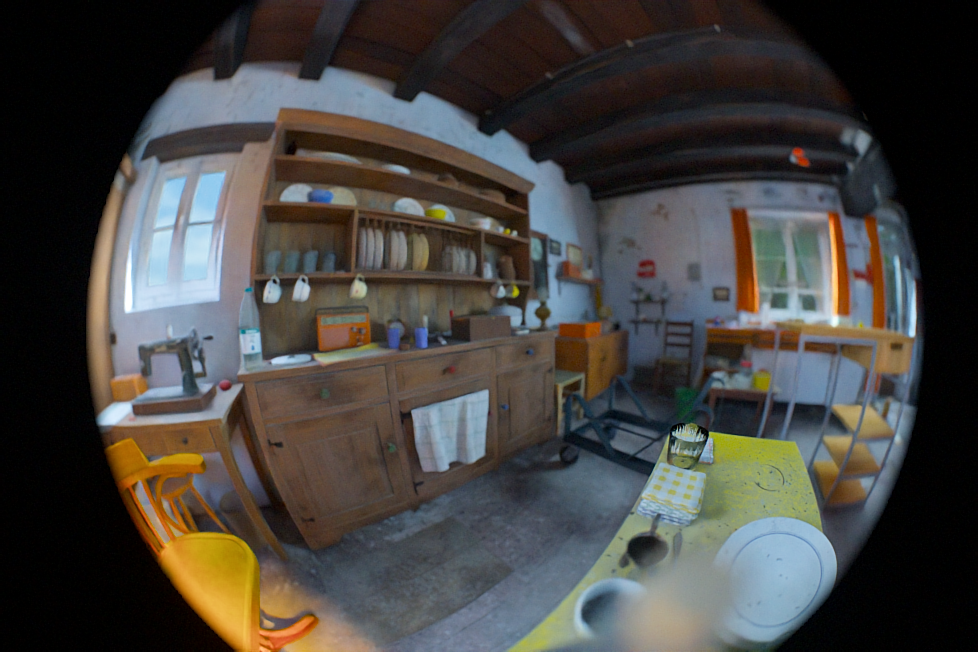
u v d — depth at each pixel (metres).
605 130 1.626
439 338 1.313
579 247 2.900
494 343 1.363
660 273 2.811
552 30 0.766
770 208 1.613
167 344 0.331
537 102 1.379
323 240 1.056
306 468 0.695
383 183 1.156
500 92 1.413
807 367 1.222
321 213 0.916
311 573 0.496
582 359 2.274
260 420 0.582
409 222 1.220
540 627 0.149
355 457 0.854
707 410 0.814
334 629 0.275
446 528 0.974
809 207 1.161
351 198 1.117
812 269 1.421
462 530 0.968
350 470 0.832
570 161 2.498
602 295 3.436
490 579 0.682
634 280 3.010
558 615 0.164
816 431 0.905
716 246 2.241
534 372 1.668
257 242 0.664
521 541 0.900
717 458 0.413
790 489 0.206
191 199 0.467
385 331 1.358
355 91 0.971
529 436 1.674
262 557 0.429
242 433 0.703
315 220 0.976
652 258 2.863
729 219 2.053
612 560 0.241
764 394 1.241
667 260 2.723
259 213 0.640
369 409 0.909
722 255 2.202
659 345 2.904
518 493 1.263
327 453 0.768
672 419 1.955
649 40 0.637
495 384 1.418
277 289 0.717
